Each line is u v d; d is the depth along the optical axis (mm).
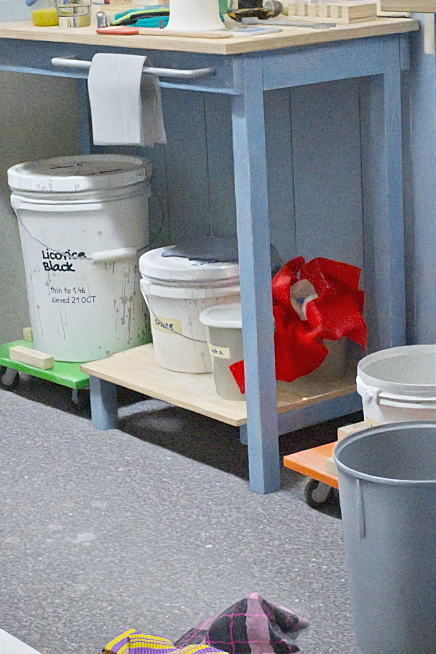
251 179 2652
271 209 3215
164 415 3238
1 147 3535
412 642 2135
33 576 2509
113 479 2903
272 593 2406
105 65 2760
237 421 2776
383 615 2144
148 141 2756
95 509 2767
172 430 3147
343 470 2124
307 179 3111
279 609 2246
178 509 2748
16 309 3630
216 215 3360
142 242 3319
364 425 2774
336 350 3144
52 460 3016
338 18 2780
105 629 2317
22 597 2436
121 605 2392
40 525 2710
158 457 3003
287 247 3199
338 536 2600
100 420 3161
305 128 3086
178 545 2599
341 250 3074
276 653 2183
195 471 2922
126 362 3142
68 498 2824
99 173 3293
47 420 3245
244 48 2572
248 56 2605
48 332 3322
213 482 2863
